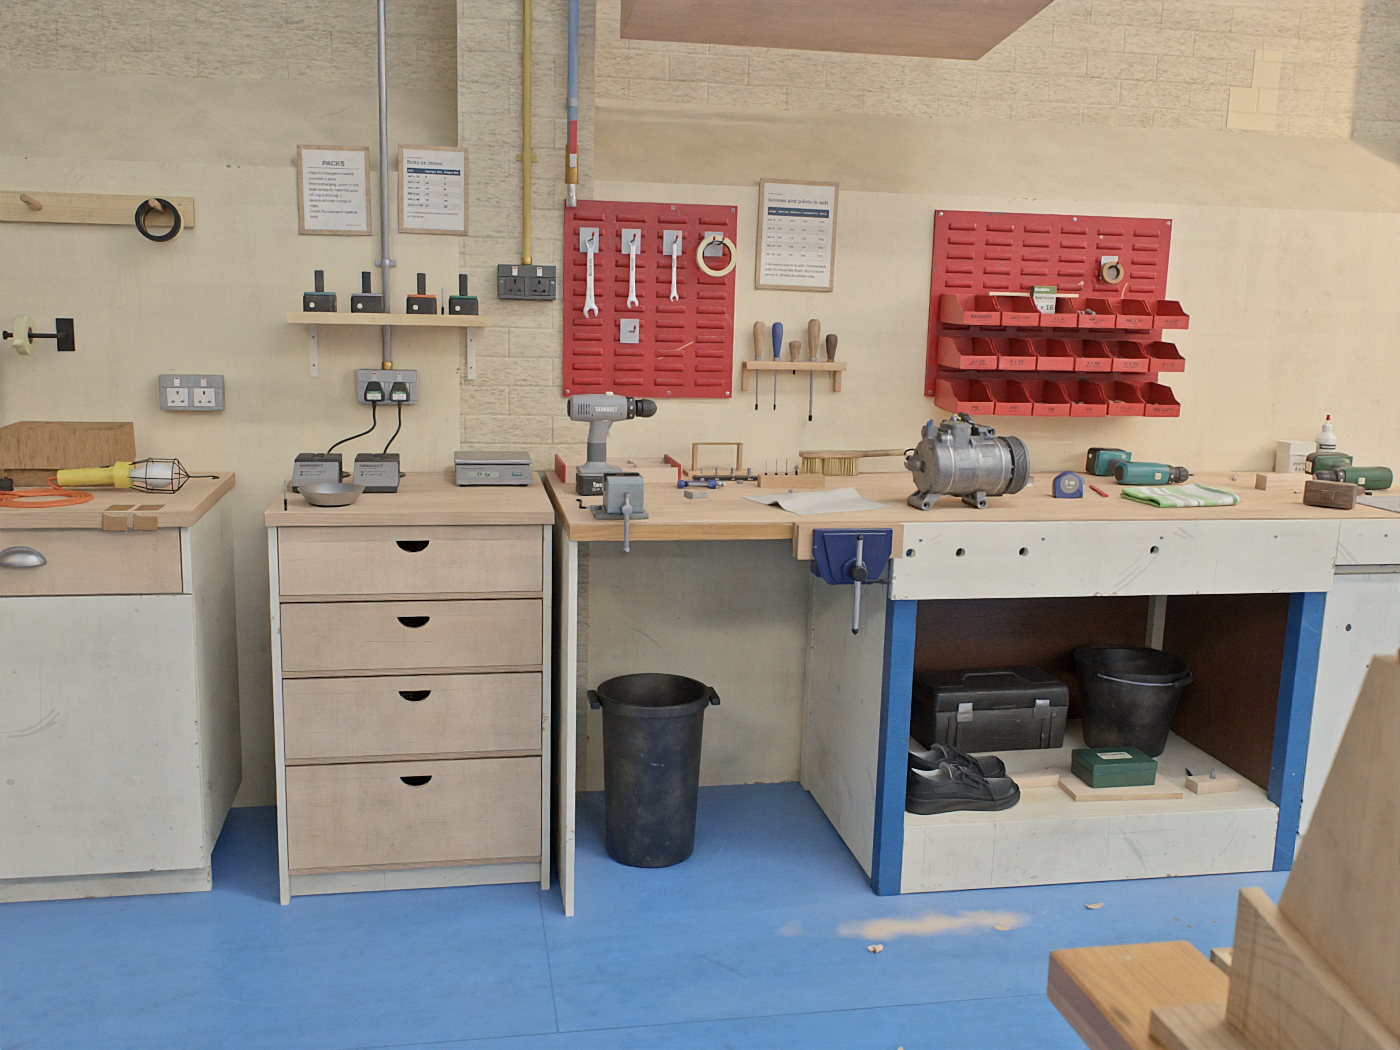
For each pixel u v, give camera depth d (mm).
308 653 2823
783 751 3700
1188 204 3620
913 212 3479
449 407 3351
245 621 3356
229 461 3276
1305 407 3801
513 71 3228
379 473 3012
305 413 3288
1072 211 3560
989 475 2973
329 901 2939
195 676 2822
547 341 3365
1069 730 3712
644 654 3570
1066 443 3684
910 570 2872
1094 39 3788
